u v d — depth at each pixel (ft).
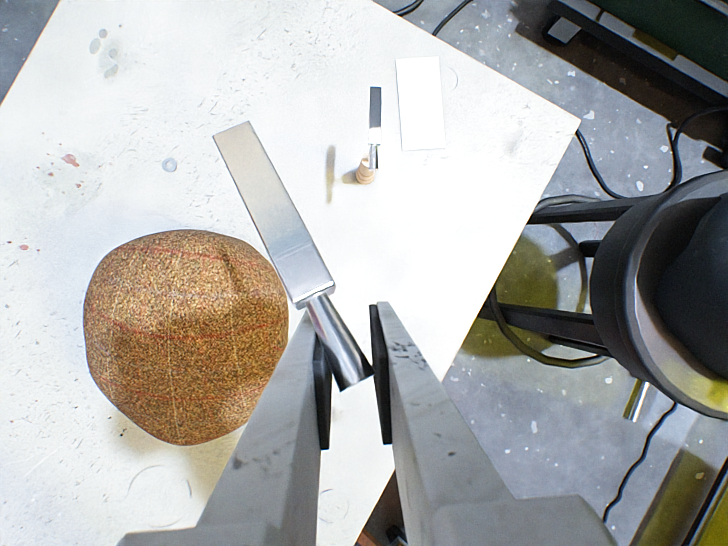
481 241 1.800
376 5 1.784
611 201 2.665
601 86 4.441
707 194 1.978
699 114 4.097
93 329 1.477
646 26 3.710
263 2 1.765
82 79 1.736
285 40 1.768
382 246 1.783
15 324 1.725
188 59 1.753
